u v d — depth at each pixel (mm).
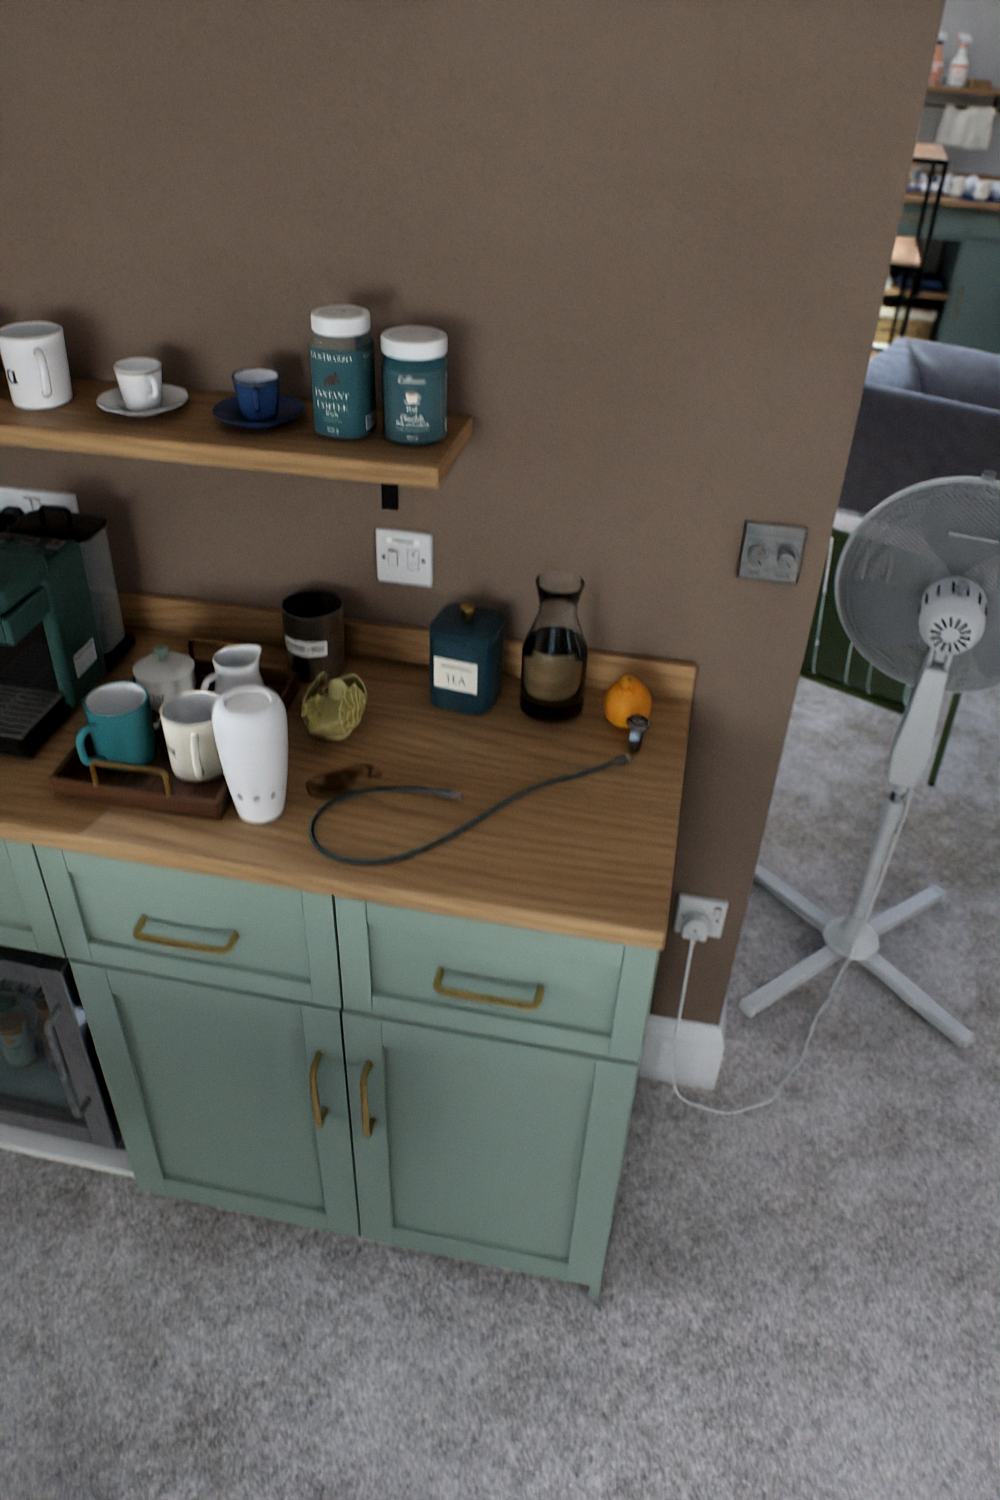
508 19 1205
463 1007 1425
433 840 1383
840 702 3323
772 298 1323
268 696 1332
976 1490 1591
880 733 3196
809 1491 1588
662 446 1458
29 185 1416
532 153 1282
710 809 1792
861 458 3643
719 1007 2056
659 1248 1897
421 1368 1719
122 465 1634
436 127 1285
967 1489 1592
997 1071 2224
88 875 1410
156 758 1492
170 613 1754
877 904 2614
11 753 1477
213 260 1429
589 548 1565
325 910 1359
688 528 1518
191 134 1341
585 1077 1449
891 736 3186
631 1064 1416
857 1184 2008
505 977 1376
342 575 1671
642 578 1576
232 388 1529
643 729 1526
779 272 1304
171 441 1375
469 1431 1645
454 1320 1784
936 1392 1707
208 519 1660
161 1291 1804
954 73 5660
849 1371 1732
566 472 1506
